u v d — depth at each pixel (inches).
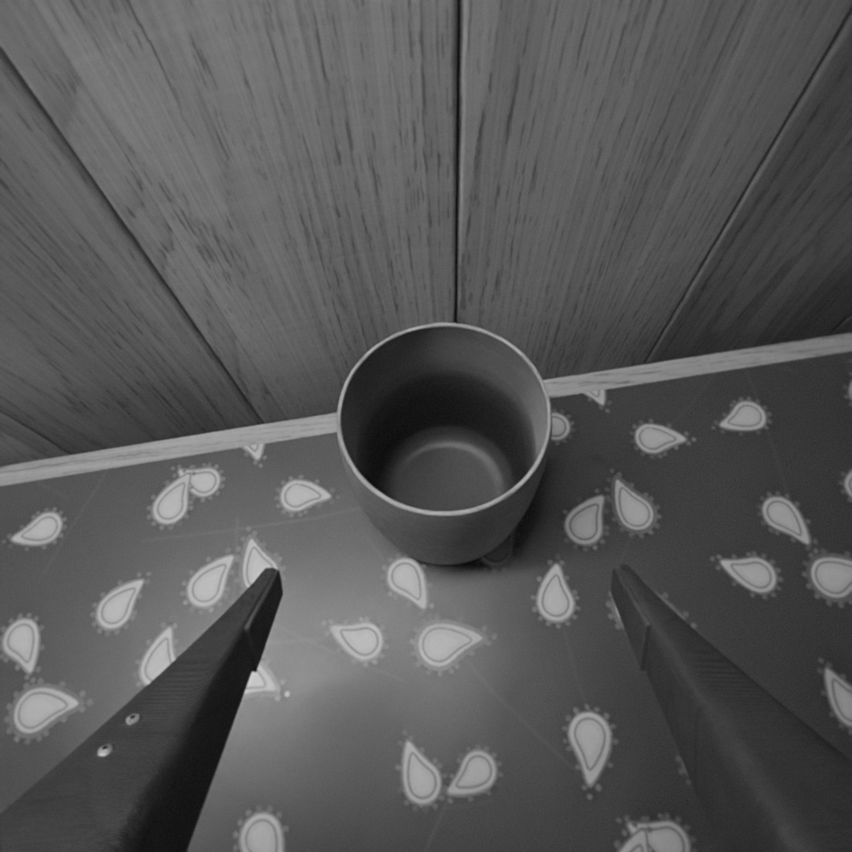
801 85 8.30
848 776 3.76
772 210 10.70
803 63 7.98
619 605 6.36
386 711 10.19
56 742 10.22
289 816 9.59
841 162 9.83
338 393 14.54
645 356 15.23
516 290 11.78
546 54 7.32
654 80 7.88
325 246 9.84
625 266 11.59
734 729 4.18
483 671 10.40
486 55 7.21
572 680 10.26
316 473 12.15
